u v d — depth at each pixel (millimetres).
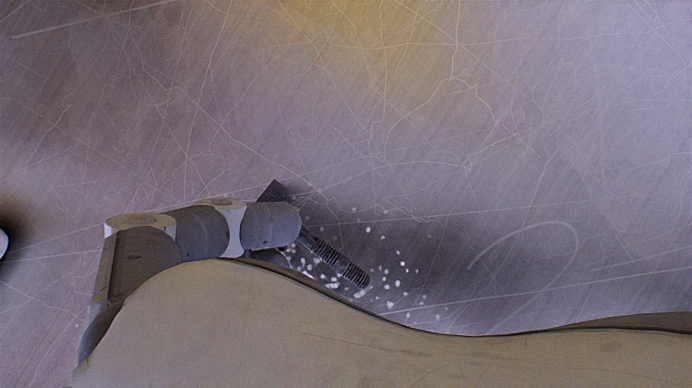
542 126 172
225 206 115
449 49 173
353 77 174
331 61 175
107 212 178
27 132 180
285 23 175
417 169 174
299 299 52
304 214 175
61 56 179
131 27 178
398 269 174
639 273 171
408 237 174
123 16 178
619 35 170
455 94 173
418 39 173
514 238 172
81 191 179
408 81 174
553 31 171
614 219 171
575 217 171
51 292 179
